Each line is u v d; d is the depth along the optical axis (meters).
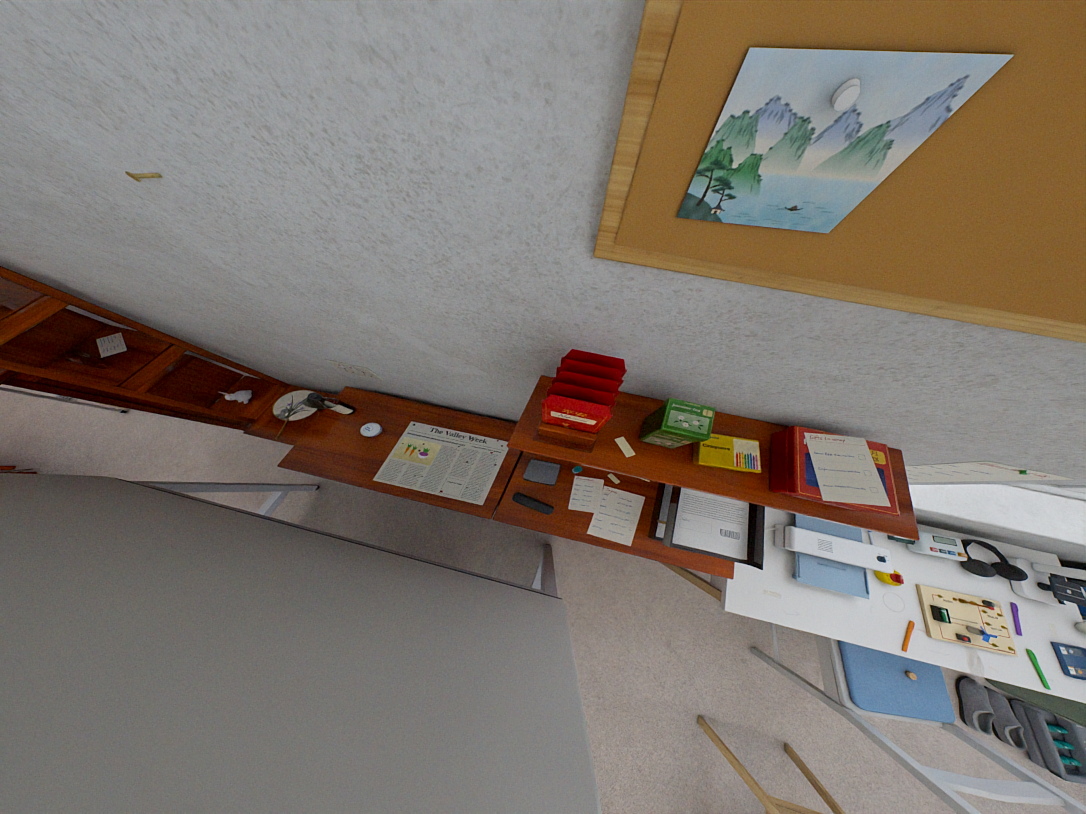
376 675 0.354
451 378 0.683
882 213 0.159
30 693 0.244
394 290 0.370
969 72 0.108
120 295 0.649
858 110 0.124
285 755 0.244
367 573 0.630
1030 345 0.233
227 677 0.303
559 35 0.132
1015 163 0.129
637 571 1.489
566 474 0.883
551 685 0.413
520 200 0.213
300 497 1.600
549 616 0.636
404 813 0.224
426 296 0.367
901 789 1.162
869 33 0.106
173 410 1.369
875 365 0.299
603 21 0.125
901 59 0.109
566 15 0.126
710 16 0.111
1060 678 0.793
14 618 0.312
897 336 0.255
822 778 1.168
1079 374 0.250
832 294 0.216
